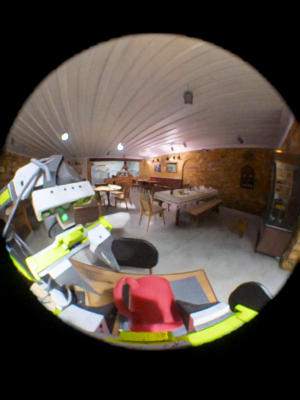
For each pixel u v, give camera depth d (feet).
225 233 6.384
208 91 3.089
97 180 32.205
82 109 4.098
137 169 33.706
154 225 8.388
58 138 6.963
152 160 26.207
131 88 3.374
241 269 2.865
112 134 9.958
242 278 2.337
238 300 0.645
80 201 0.381
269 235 2.855
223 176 12.333
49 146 8.095
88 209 4.606
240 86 1.774
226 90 2.514
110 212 10.749
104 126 7.529
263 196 7.714
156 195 9.764
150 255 2.111
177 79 2.695
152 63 1.773
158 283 0.414
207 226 7.817
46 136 5.302
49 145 7.663
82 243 0.436
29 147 5.129
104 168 35.272
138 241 2.193
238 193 10.709
